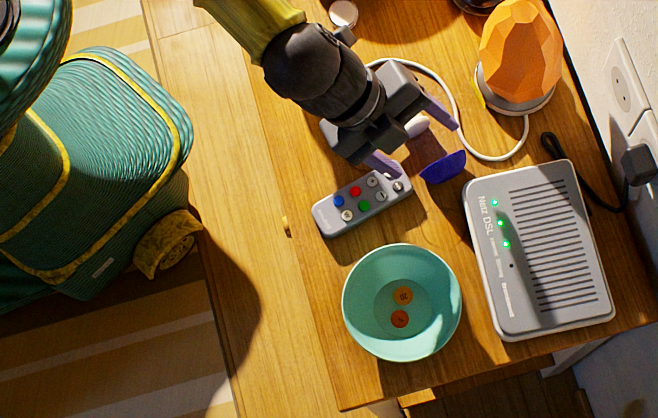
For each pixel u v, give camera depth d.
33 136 1.435
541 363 1.622
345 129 0.986
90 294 1.853
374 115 0.960
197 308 1.938
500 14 1.025
